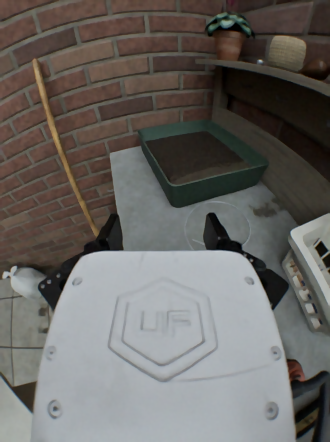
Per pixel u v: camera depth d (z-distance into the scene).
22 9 0.155
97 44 0.317
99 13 0.238
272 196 0.404
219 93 0.472
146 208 0.408
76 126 0.519
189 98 0.551
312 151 0.277
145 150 0.479
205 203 0.402
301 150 0.309
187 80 0.489
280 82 0.252
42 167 0.590
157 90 0.500
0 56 0.220
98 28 0.276
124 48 0.351
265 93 0.313
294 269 0.265
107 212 0.930
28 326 0.908
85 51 0.323
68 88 0.401
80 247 1.117
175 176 0.417
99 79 0.414
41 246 0.977
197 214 0.385
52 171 0.623
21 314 0.963
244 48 0.307
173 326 0.050
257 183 0.439
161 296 0.063
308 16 0.114
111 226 0.130
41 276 1.048
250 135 0.423
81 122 0.514
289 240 0.225
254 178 0.394
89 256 0.083
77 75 0.378
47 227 0.865
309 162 0.297
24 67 0.283
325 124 0.199
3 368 0.652
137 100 0.514
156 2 0.242
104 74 0.406
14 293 1.073
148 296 0.063
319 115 0.203
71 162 0.627
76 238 1.026
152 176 0.484
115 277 0.071
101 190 0.797
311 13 0.107
